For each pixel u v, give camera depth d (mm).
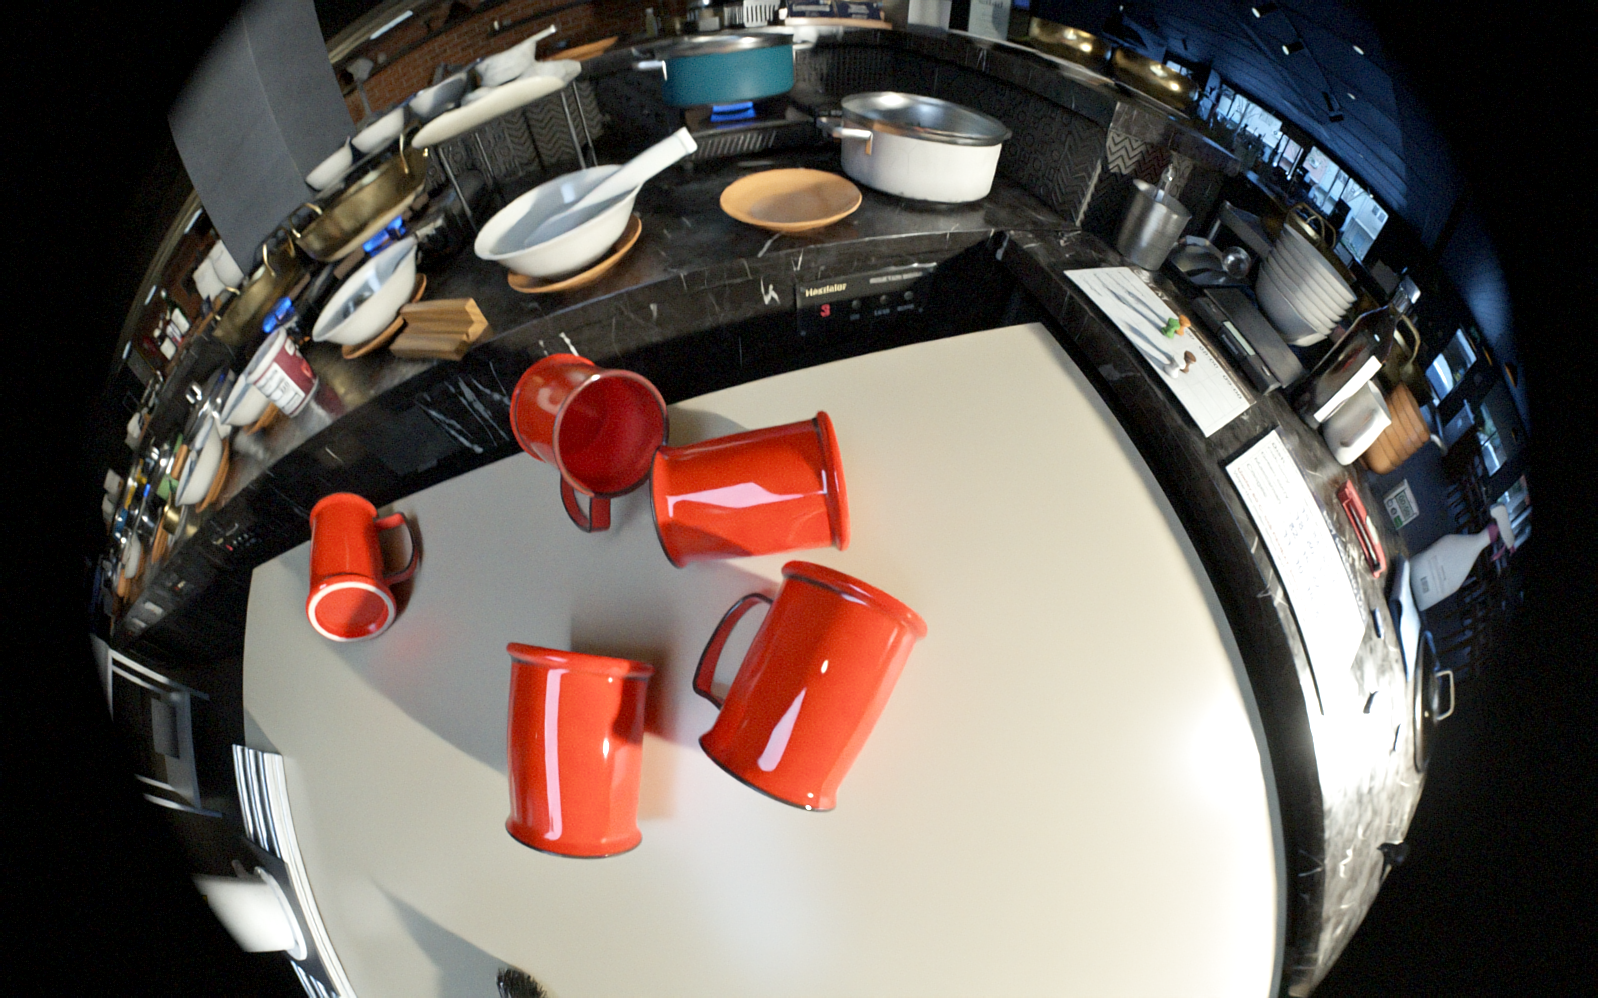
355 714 213
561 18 2016
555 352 442
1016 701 247
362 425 376
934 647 269
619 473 290
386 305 365
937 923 169
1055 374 395
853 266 485
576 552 305
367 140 408
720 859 199
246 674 188
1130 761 212
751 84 496
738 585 294
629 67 594
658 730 242
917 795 220
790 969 155
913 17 588
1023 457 344
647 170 358
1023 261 470
